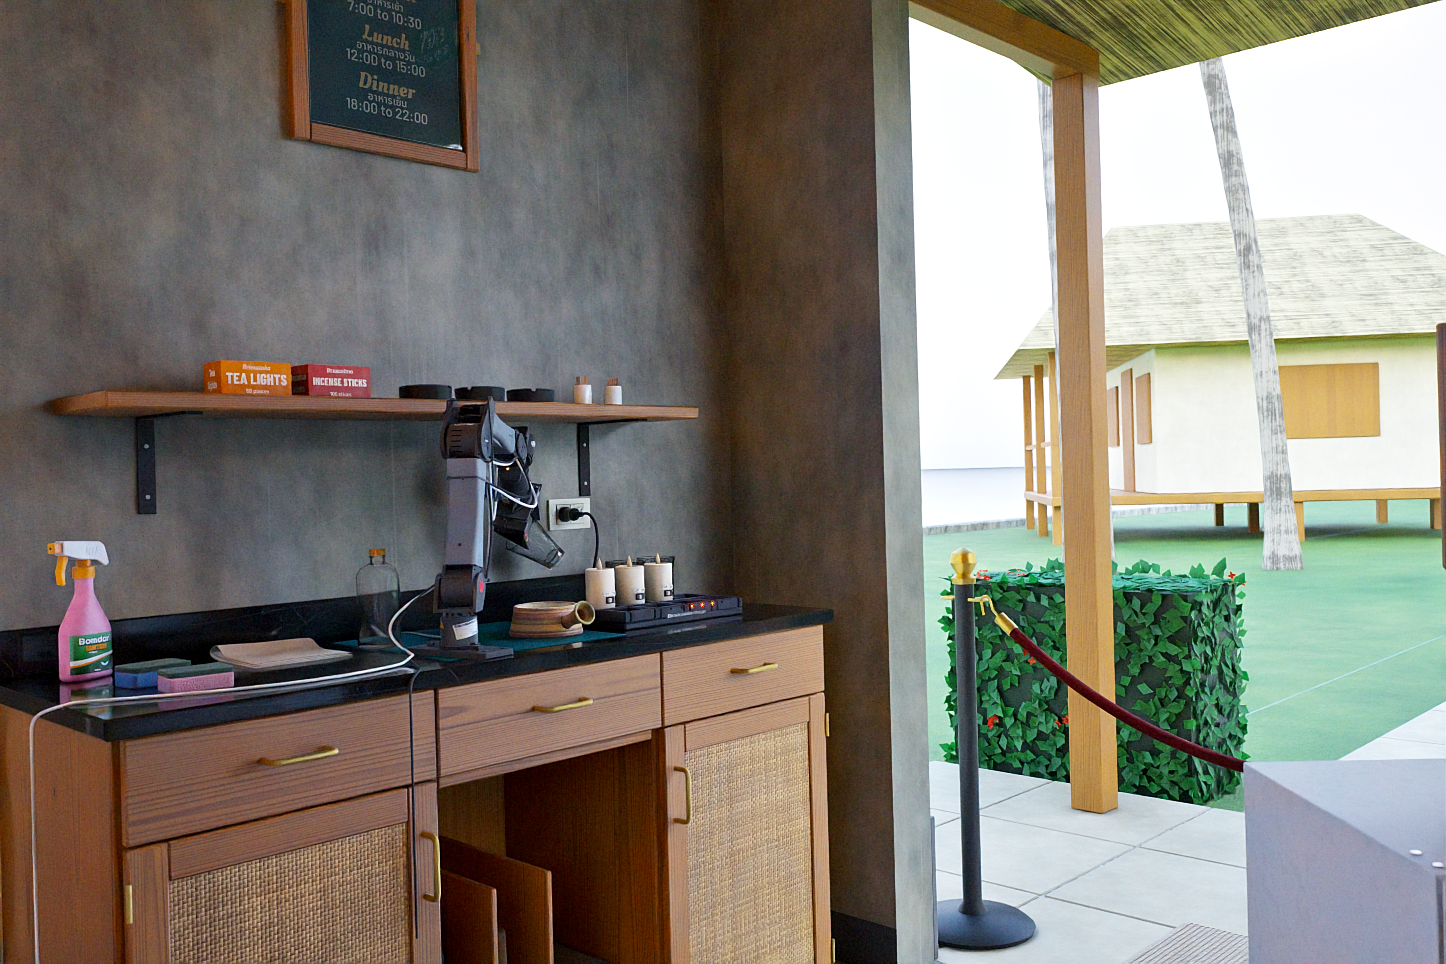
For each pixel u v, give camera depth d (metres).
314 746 1.863
